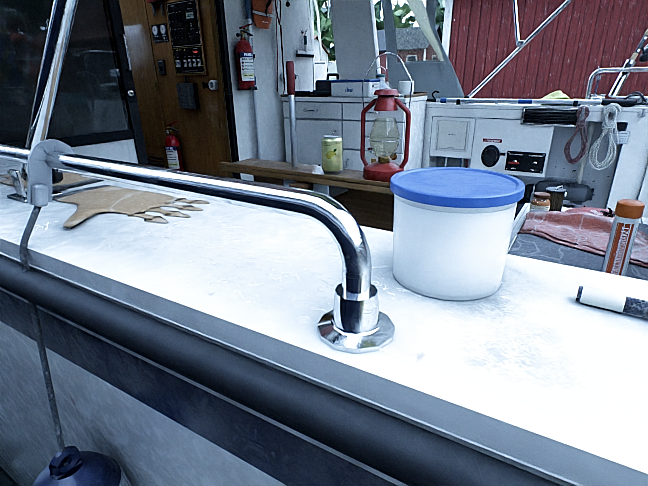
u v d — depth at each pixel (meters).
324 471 0.343
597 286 0.370
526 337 0.300
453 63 6.315
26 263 0.483
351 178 1.170
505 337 0.300
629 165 2.363
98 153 2.035
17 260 0.509
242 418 0.379
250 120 2.919
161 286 0.385
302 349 0.293
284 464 0.373
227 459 0.431
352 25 3.124
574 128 2.610
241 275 0.404
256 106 2.884
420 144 2.939
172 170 0.370
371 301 0.290
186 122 3.006
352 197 1.381
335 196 1.418
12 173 0.670
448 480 0.234
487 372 0.265
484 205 0.310
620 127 2.474
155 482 0.587
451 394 0.248
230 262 0.433
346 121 2.839
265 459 0.388
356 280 0.285
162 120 3.138
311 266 0.420
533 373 0.264
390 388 0.263
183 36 2.723
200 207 0.623
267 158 3.152
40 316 0.554
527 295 0.357
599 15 5.205
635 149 2.324
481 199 0.308
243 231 0.521
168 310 0.370
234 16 2.620
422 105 2.827
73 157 0.453
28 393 0.764
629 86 5.271
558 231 1.284
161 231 0.526
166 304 0.367
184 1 2.625
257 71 2.885
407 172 0.395
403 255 0.364
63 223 0.563
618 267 0.845
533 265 0.413
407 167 2.811
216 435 0.421
